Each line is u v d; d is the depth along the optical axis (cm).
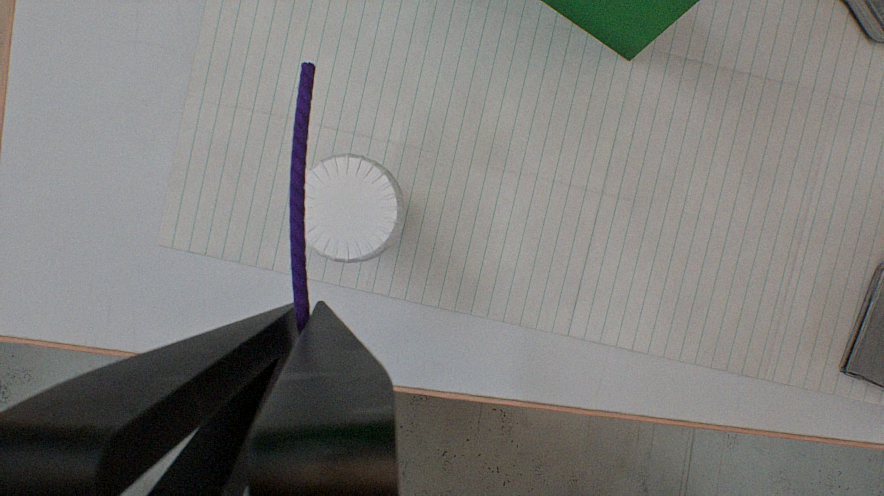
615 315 27.4
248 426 11.5
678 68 26.8
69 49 26.1
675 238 27.3
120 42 26.1
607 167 27.0
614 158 27.0
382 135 26.6
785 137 27.1
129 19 26.1
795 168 27.2
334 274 26.9
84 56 26.1
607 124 26.9
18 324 26.7
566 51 26.6
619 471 39.1
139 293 26.8
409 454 38.6
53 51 26.1
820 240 27.4
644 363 27.6
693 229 27.3
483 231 27.0
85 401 8.0
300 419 7.5
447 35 26.4
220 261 26.8
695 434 39.1
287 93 26.4
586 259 27.2
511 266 27.1
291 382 8.8
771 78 26.9
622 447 39.0
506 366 27.5
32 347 37.5
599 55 26.7
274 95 26.4
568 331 27.4
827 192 27.3
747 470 39.3
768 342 27.7
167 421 8.3
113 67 26.2
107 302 26.8
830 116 27.1
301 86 13.7
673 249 27.3
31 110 26.2
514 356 27.4
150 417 7.9
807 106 27.1
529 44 26.6
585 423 38.8
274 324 12.5
